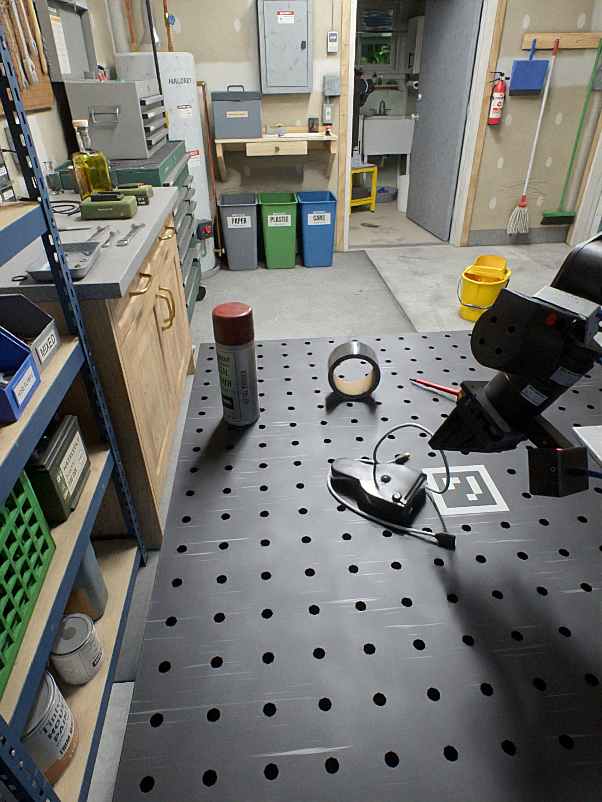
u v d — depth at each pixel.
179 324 2.208
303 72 3.511
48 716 0.965
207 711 0.477
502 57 3.658
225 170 3.826
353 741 0.454
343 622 0.552
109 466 1.319
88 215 1.647
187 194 2.955
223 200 3.992
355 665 0.512
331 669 0.509
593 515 0.678
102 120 2.308
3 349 0.959
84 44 2.667
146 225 1.595
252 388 0.834
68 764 1.050
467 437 0.587
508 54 3.651
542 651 0.521
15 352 0.966
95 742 1.110
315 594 0.582
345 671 0.507
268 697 0.487
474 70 3.812
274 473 0.758
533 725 0.463
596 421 0.856
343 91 3.676
